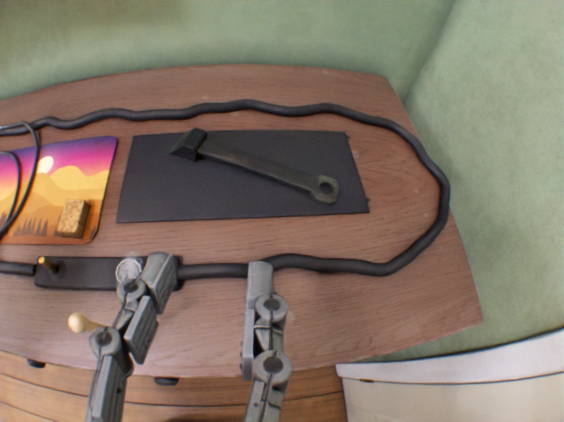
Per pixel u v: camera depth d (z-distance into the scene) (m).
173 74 0.403
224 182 0.312
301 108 0.372
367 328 0.257
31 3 0.234
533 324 0.252
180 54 0.412
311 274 0.278
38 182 0.279
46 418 0.667
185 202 0.294
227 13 0.360
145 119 0.342
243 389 0.904
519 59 0.249
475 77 0.343
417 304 0.274
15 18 0.239
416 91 0.506
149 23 0.348
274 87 0.409
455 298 0.281
